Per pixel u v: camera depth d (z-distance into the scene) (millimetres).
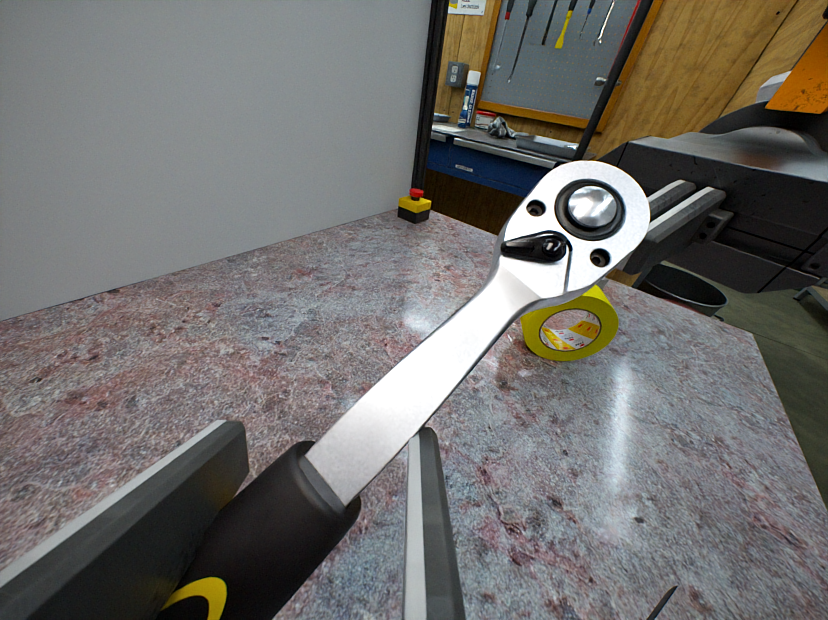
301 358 377
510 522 263
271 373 353
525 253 99
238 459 85
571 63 1314
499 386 386
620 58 494
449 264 641
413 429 84
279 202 573
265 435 294
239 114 454
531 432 338
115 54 335
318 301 475
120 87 349
